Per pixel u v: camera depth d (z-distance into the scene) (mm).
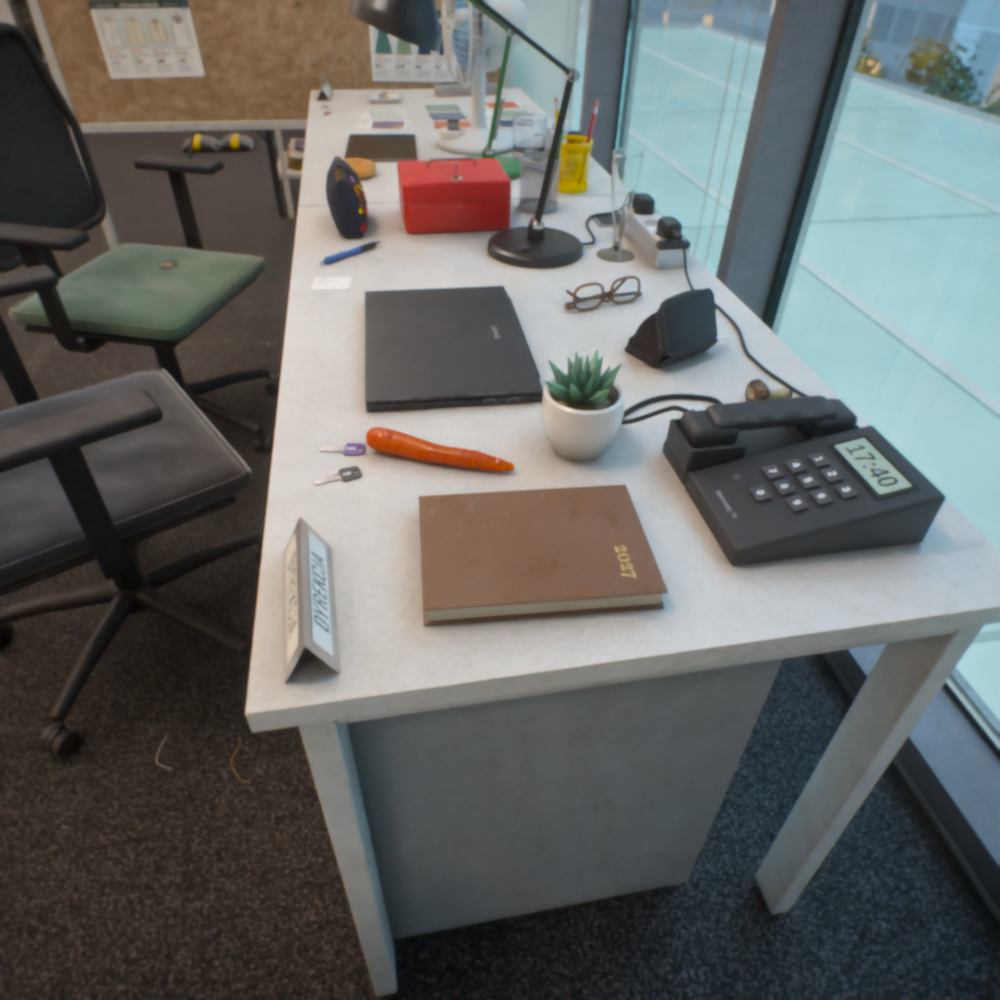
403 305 1047
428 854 909
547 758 814
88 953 1060
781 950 1083
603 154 2837
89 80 2352
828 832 938
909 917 1123
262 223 3500
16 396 1401
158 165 1897
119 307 1697
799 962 1071
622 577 622
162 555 1708
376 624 603
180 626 1542
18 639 1505
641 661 586
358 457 786
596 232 1357
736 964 1067
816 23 1449
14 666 1452
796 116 1559
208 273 1856
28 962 1049
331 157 1721
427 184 1273
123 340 1695
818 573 662
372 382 875
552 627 605
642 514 721
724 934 1098
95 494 1010
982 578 661
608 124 2769
